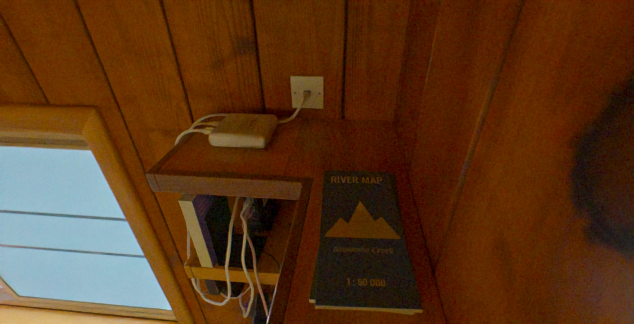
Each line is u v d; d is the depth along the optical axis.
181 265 1.007
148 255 0.972
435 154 0.327
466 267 0.232
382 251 0.321
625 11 0.107
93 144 0.739
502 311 0.178
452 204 0.269
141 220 0.874
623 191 0.105
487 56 0.213
